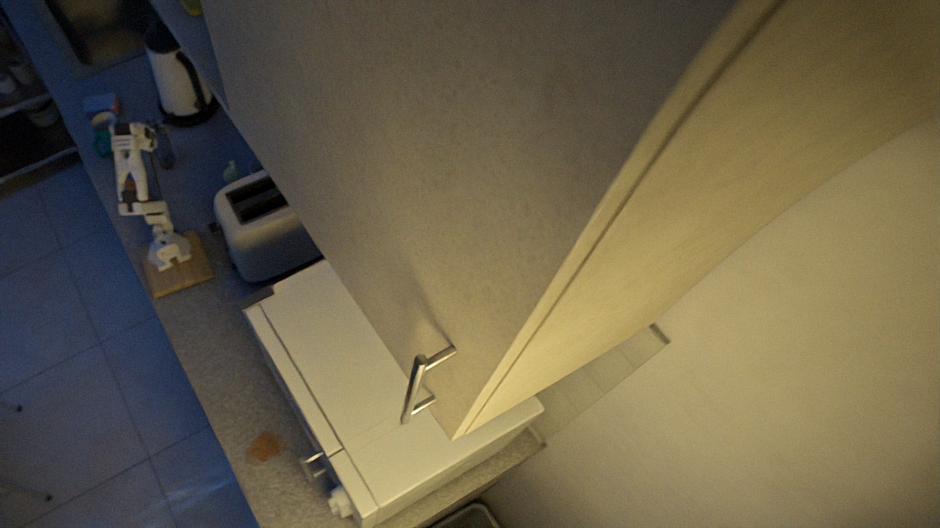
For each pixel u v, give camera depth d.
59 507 1.940
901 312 0.444
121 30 1.942
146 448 2.018
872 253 0.437
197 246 1.296
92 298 2.301
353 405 0.847
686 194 0.267
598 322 0.438
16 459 2.021
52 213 2.506
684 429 0.696
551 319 0.340
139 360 2.170
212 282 1.274
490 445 0.859
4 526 1.919
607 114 0.196
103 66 1.606
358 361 0.878
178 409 2.076
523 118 0.237
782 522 0.632
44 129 2.536
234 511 1.908
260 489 1.068
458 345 0.434
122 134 1.045
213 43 0.675
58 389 2.133
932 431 0.477
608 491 0.956
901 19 0.220
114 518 1.916
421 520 1.031
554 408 0.967
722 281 0.538
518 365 0.413
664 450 0.755
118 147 1.047
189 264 1.275
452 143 0.299
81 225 2.468
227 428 1.123
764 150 0.272
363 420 0.836
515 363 0.403
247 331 1.216
